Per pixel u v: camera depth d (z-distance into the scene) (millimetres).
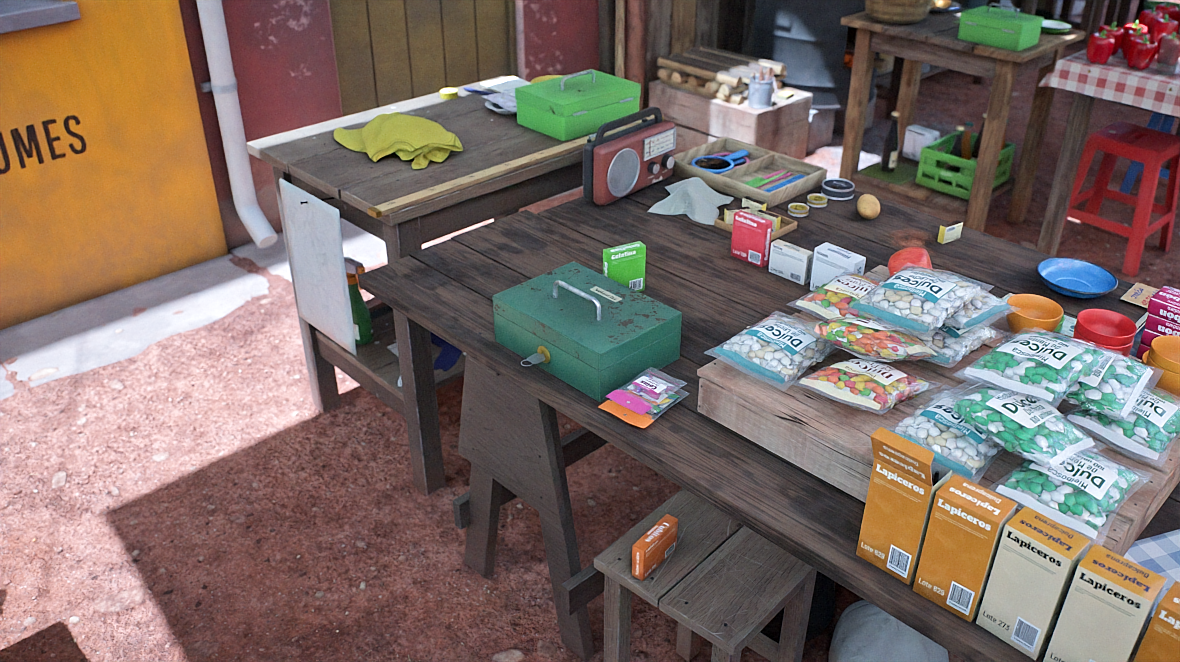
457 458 2481
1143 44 2914
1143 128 3405
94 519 2263
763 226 1816
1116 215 3830
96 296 3196
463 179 2044
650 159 2153
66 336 2982
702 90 4163
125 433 2556
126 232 3188
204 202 3344
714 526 1646
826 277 1742
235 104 3236
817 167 2222
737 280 1812
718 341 1623
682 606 1491
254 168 3465
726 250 1921
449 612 2032
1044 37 3300
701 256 1898
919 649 1748
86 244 3107
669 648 1952
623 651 1678
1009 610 1049
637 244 1733
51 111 2879
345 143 2249
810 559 1204
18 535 2212
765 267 1859
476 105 2519
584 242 1949
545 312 1530
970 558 1060
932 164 3578
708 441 1387
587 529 2256
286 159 2183
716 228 2010
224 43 3130
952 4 3655
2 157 2830
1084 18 6179
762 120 4002
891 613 1136
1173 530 1223
